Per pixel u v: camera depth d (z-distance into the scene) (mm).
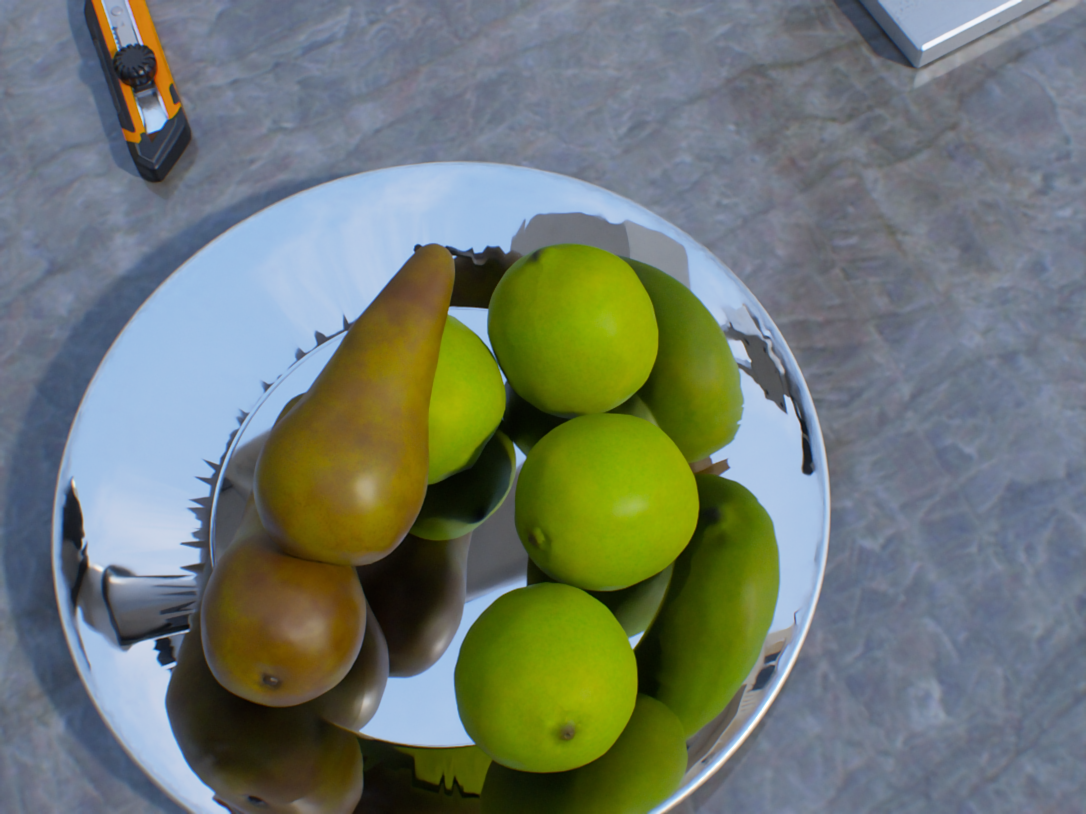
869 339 697
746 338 670
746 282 711
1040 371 687
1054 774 616
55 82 772
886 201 726
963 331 697
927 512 662
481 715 575
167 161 739
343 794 608
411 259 620
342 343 600
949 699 629
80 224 737
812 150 739
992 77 752
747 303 673
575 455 605
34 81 772
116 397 670
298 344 702
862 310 703
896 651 638
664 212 728
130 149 739
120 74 744
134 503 659
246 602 590
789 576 626
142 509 660
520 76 762
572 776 607
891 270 711
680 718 610
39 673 648
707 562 649
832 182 731
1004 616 643
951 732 624
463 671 586
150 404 675
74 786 628
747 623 624
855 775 618
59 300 721
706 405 673
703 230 723
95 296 721
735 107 750
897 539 658
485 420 638
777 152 739
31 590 663
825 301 705
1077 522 658
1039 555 653
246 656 589
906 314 701
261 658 589
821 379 690
